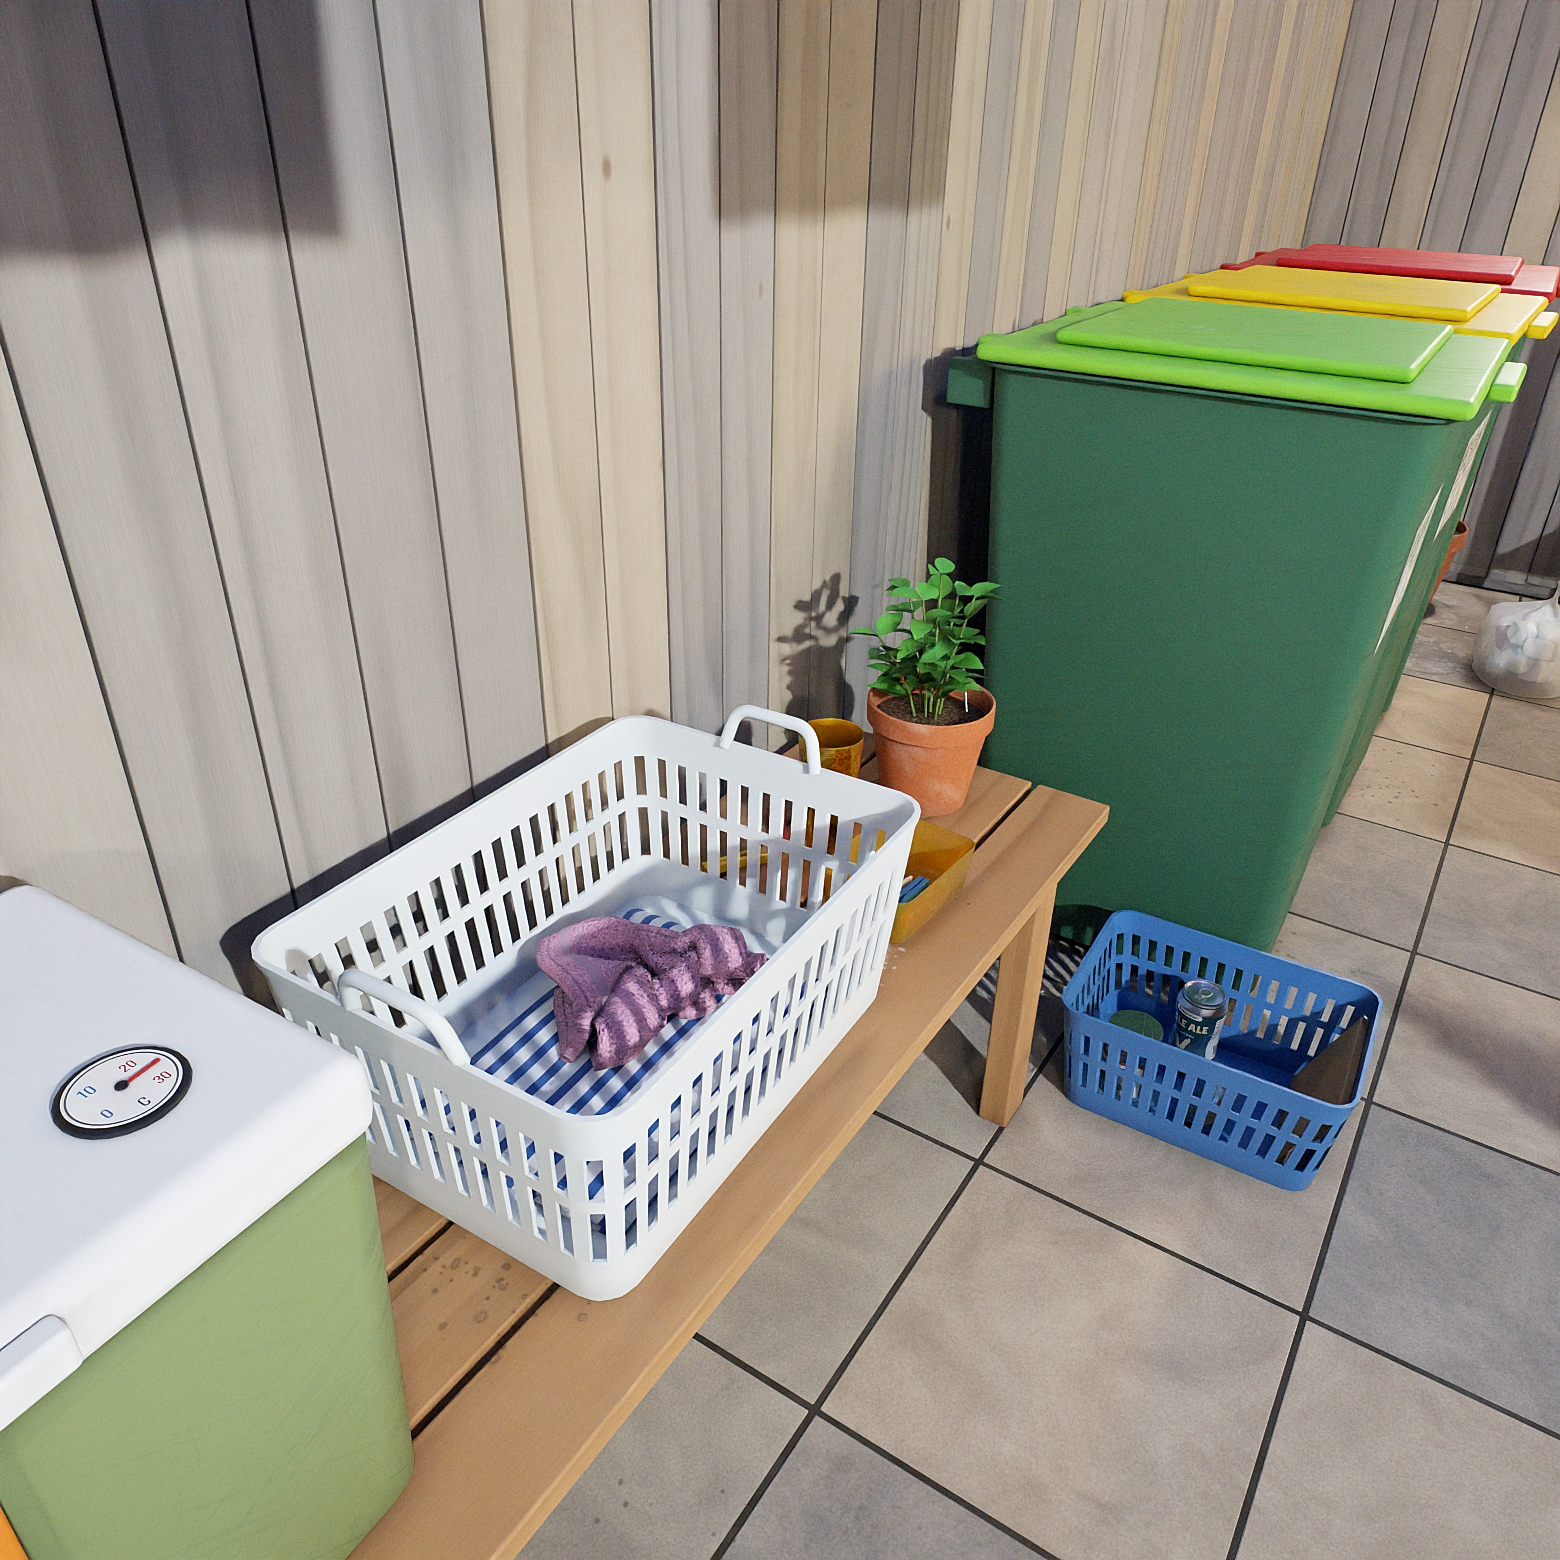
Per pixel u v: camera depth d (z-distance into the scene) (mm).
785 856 1328
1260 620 1480
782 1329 1303
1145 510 1494
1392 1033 1749
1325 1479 1171
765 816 1403
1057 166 1817
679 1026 1066
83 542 747
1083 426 1487
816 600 1566
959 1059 1680
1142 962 1731
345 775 979
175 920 881
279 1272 555
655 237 1109
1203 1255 1399
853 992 1046
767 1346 1284
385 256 872
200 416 788
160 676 816
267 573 864
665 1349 799
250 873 926
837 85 1281
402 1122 845
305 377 845
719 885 1203
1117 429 1466
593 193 1027
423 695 1027
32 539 721
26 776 758
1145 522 1501
